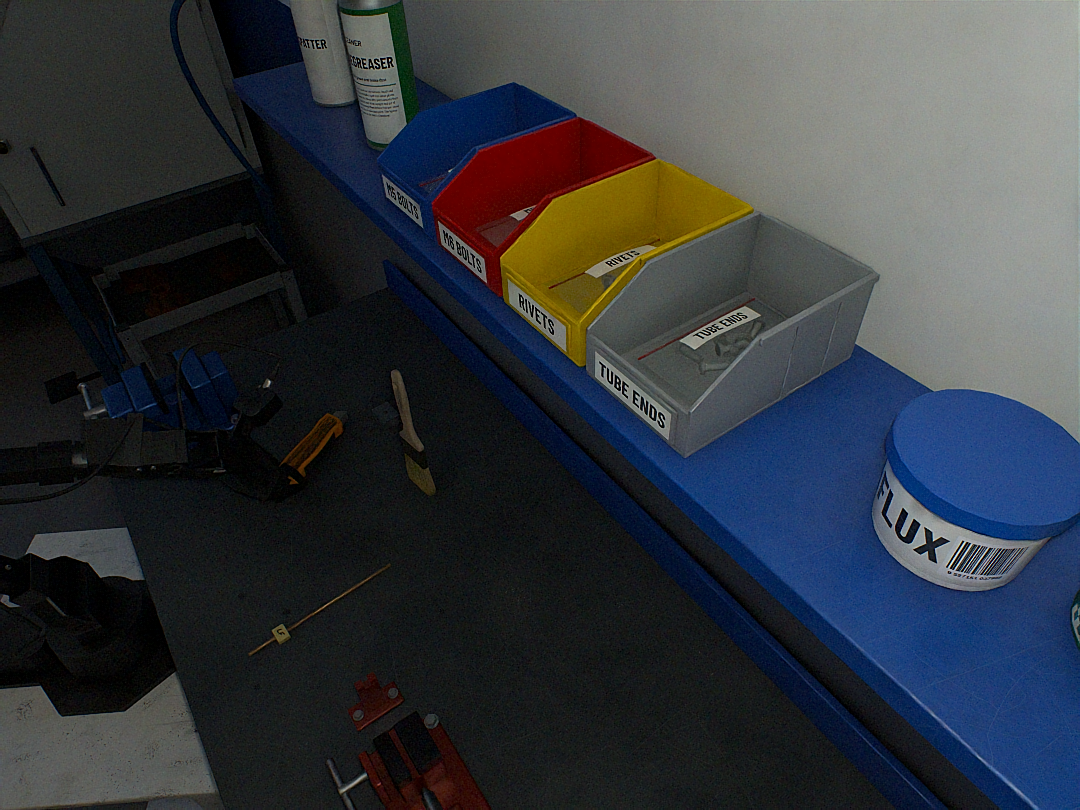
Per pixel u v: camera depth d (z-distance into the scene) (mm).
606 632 911
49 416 2522
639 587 954
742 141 580
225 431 963
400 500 1074
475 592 959
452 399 1225
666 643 897
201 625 939
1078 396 446
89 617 956
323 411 1216
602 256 645
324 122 889
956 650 377
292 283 1774
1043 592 399
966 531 366
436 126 733
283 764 811
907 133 465
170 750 959
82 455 847
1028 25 385
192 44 1672
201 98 1678
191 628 937
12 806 917
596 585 959
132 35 1597
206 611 954
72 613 952
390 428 1182
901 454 382
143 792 923
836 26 474
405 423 992
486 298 615
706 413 460
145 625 1027
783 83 526
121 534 1216
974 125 429
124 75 1629
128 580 1054
